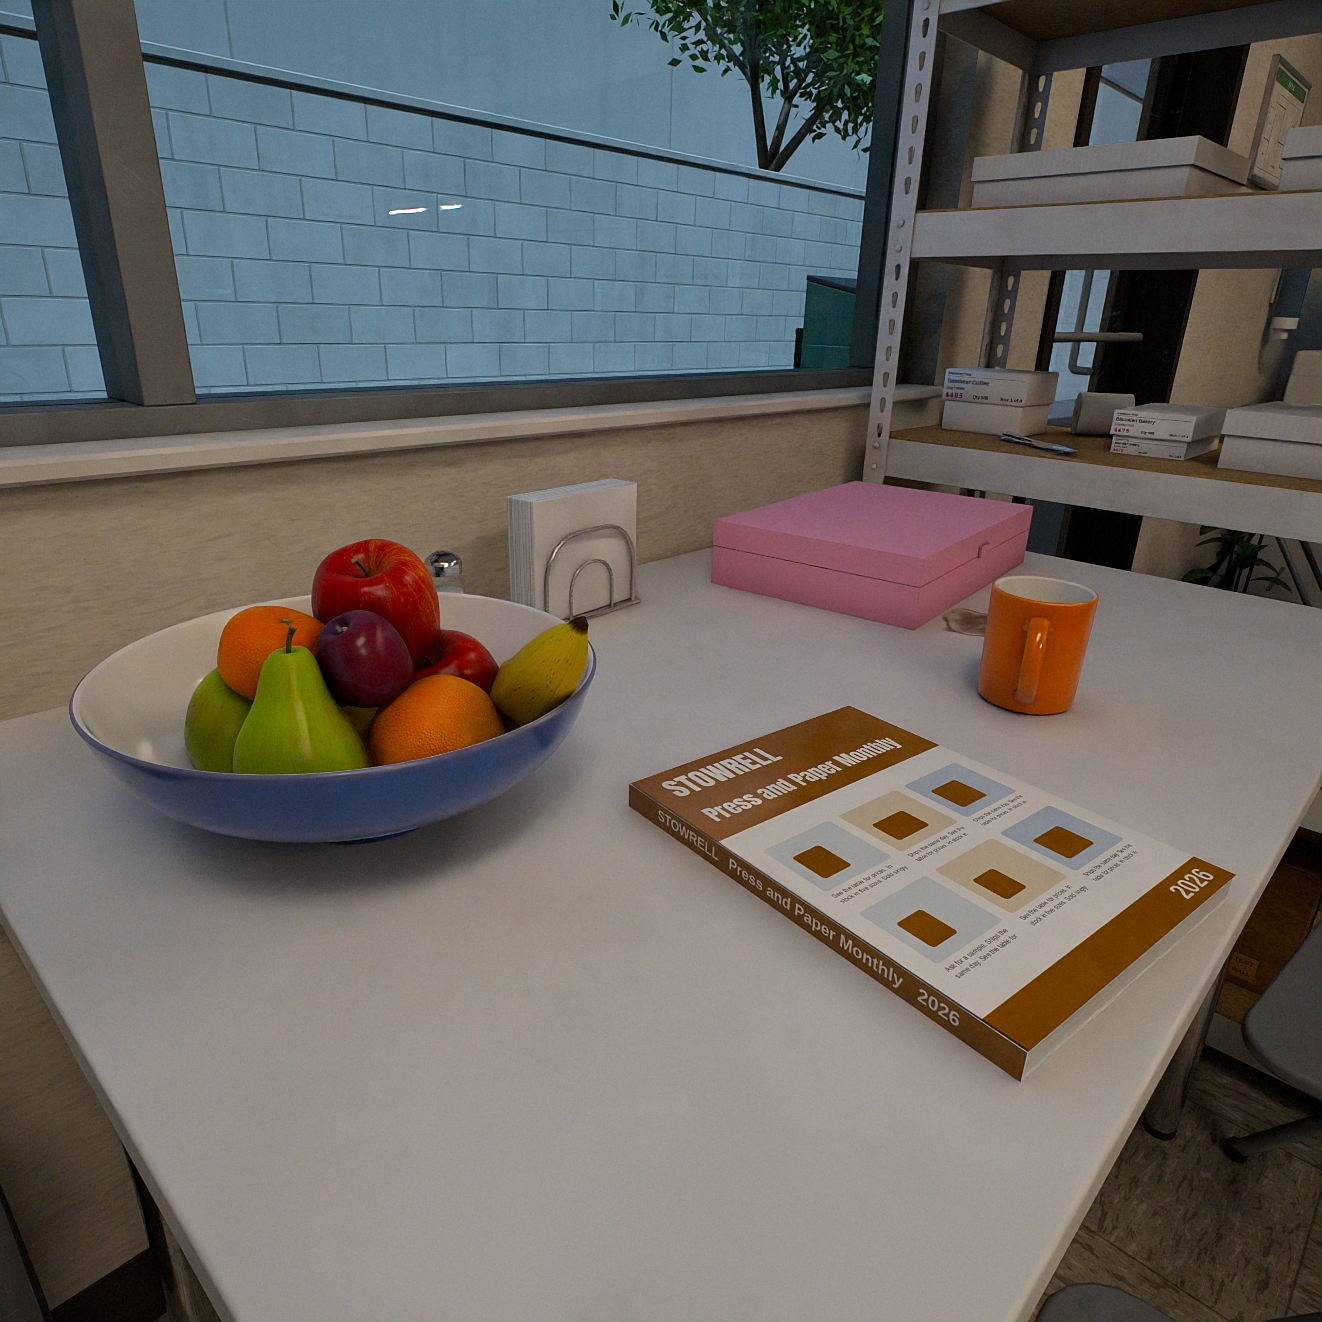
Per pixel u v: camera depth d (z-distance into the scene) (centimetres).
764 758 60.2
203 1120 34.4
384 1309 28.1
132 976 41.6
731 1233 30.8
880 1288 29.2
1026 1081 37.3
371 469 88.5
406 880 49.1
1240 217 103.8
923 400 163.6
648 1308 28.4
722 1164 33.3
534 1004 40.6
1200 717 72.4
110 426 76.5
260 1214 31.0
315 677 46.5
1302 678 81.1
